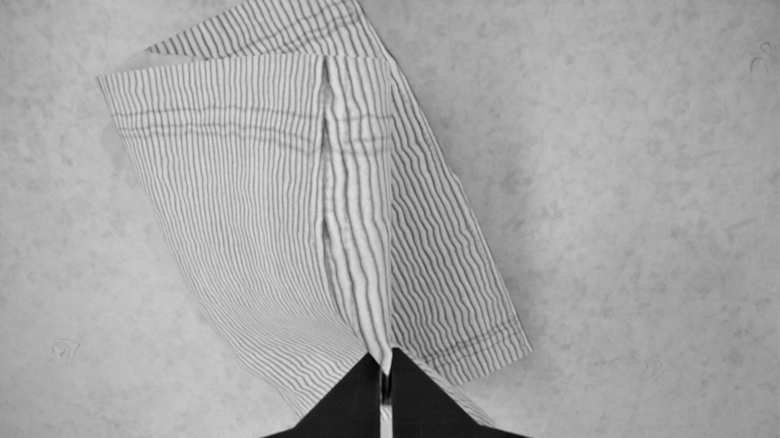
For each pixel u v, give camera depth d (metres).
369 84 0.126
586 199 0.230
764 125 0.220
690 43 0.208
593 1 0.202
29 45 0.204
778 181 0.229
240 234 0.165
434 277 0.237
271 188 0.141
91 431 0.269
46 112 0.213
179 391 0.261
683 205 0.232
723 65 0.211
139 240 0.233
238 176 0.159
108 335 0.250
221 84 0.160
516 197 0.229
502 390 0.264
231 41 0.202
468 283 0.238
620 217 0.233
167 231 0.202
